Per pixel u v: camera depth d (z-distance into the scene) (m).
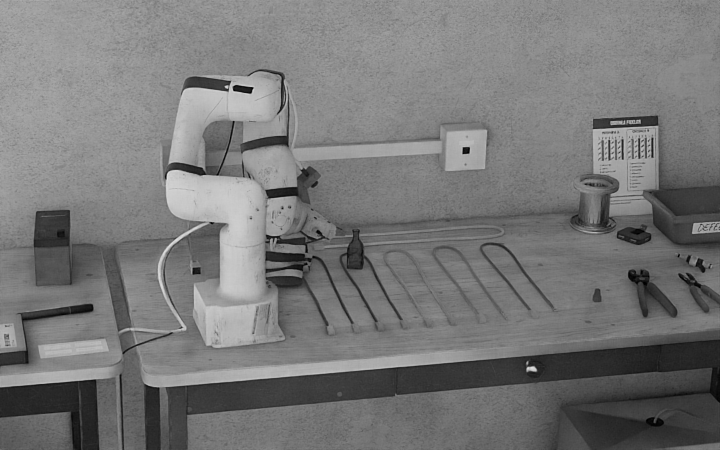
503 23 3.184
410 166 3.253
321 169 3.210
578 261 3.110
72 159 3.082
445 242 3.187
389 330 2.796
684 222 3.161
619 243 3.203
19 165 3.062
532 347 2.761
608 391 3.570
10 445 3.277
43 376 2.623
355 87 3.162
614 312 2.889
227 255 2.702
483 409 3.511
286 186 2.848
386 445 3.487
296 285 2.970
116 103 3.061
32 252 3.091
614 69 3.278
